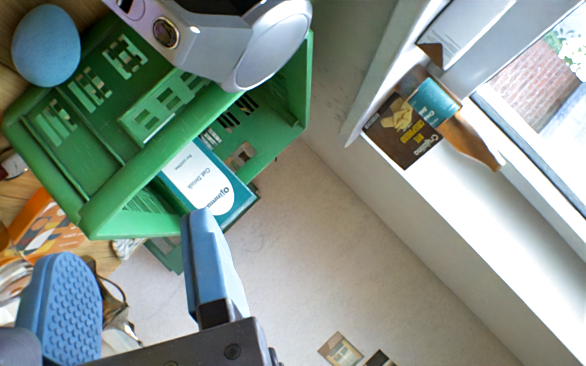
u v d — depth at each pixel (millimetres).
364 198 1352
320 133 1150
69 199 369
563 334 823
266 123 773
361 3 483
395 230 1350
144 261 1374
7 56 341
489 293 1011
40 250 648
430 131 709
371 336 1349
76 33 333
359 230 1398
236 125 773
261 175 1420
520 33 510
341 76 714
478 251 847
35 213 552
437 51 420
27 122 379
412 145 748
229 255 174
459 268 1065
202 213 153
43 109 386
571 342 821
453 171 870
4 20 309
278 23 272
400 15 372
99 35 387
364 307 1362
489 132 780
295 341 1344
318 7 578
